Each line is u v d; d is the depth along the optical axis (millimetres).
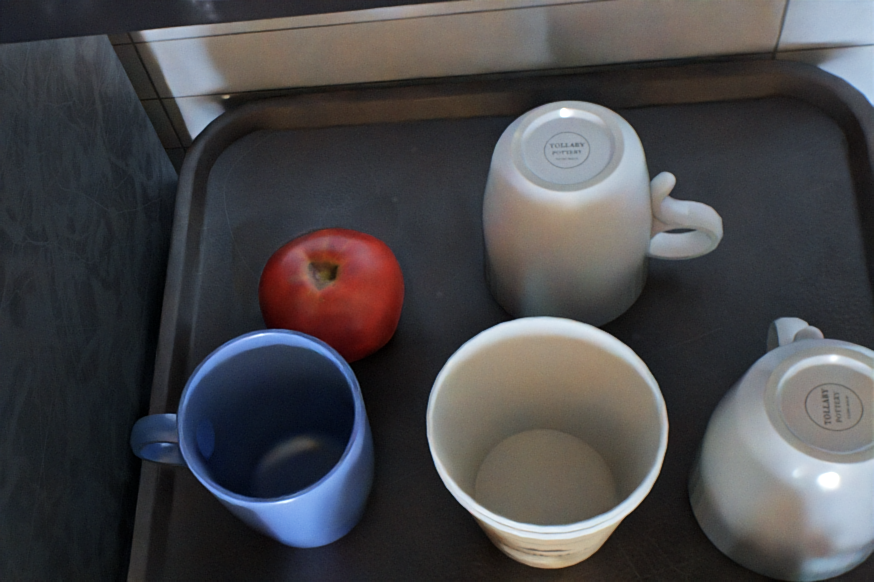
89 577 503
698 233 511
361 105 603
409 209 581
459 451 469
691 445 493
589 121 468
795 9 529
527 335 441
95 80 523
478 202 572
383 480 524
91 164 516
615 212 459
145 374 581
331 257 519
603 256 477
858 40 542
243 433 516
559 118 473
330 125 615
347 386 460
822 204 523
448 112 595
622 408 445
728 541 458
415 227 575
